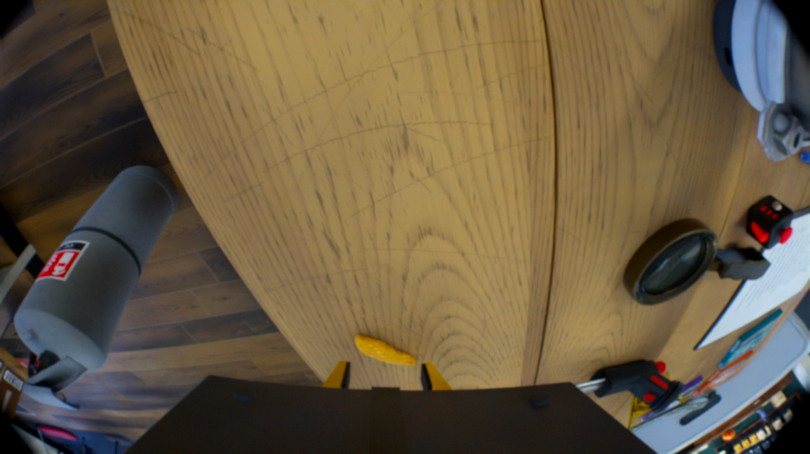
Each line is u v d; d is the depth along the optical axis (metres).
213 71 0.120
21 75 0.637
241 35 0.114
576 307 0.240
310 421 0.086
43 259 1.009
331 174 0.154
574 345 0.275
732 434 2.034
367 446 0.075
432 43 0.127
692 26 0.129
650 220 0.202
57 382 0.403
